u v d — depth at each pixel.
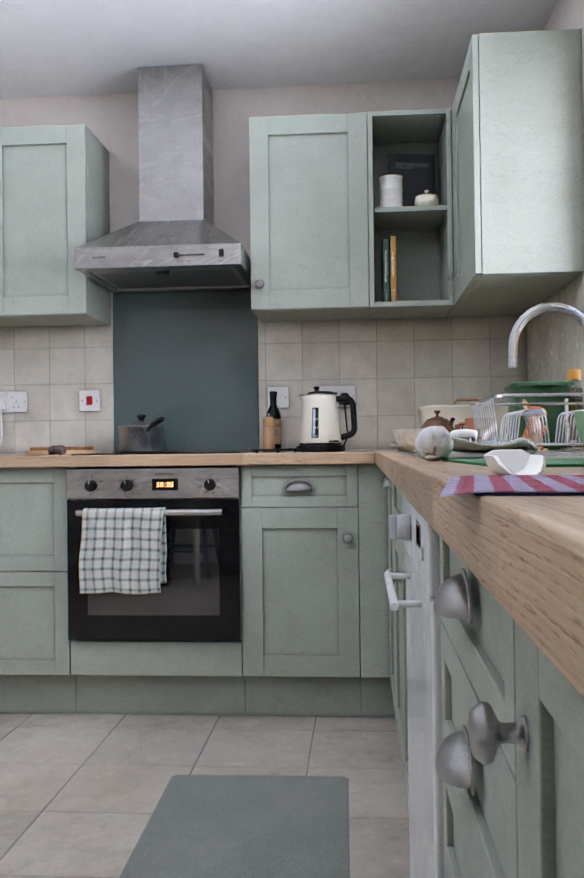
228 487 2.951
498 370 3.475
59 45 3.173
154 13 2.948
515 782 0.541
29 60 3.293
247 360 3.552
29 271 3.311
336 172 3.225
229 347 3.559
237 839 2.059
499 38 2.605
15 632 3.035
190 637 2.956
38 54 3.244
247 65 3.359
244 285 3.500
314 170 3.231
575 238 2.582
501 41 2.604
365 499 2.939
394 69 3.412
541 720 0.465
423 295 3.490
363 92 3.534
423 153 3.496
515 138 2.599
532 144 2.595
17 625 3.035
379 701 2.989
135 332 3.589
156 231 3.231
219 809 2.231
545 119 2.592
